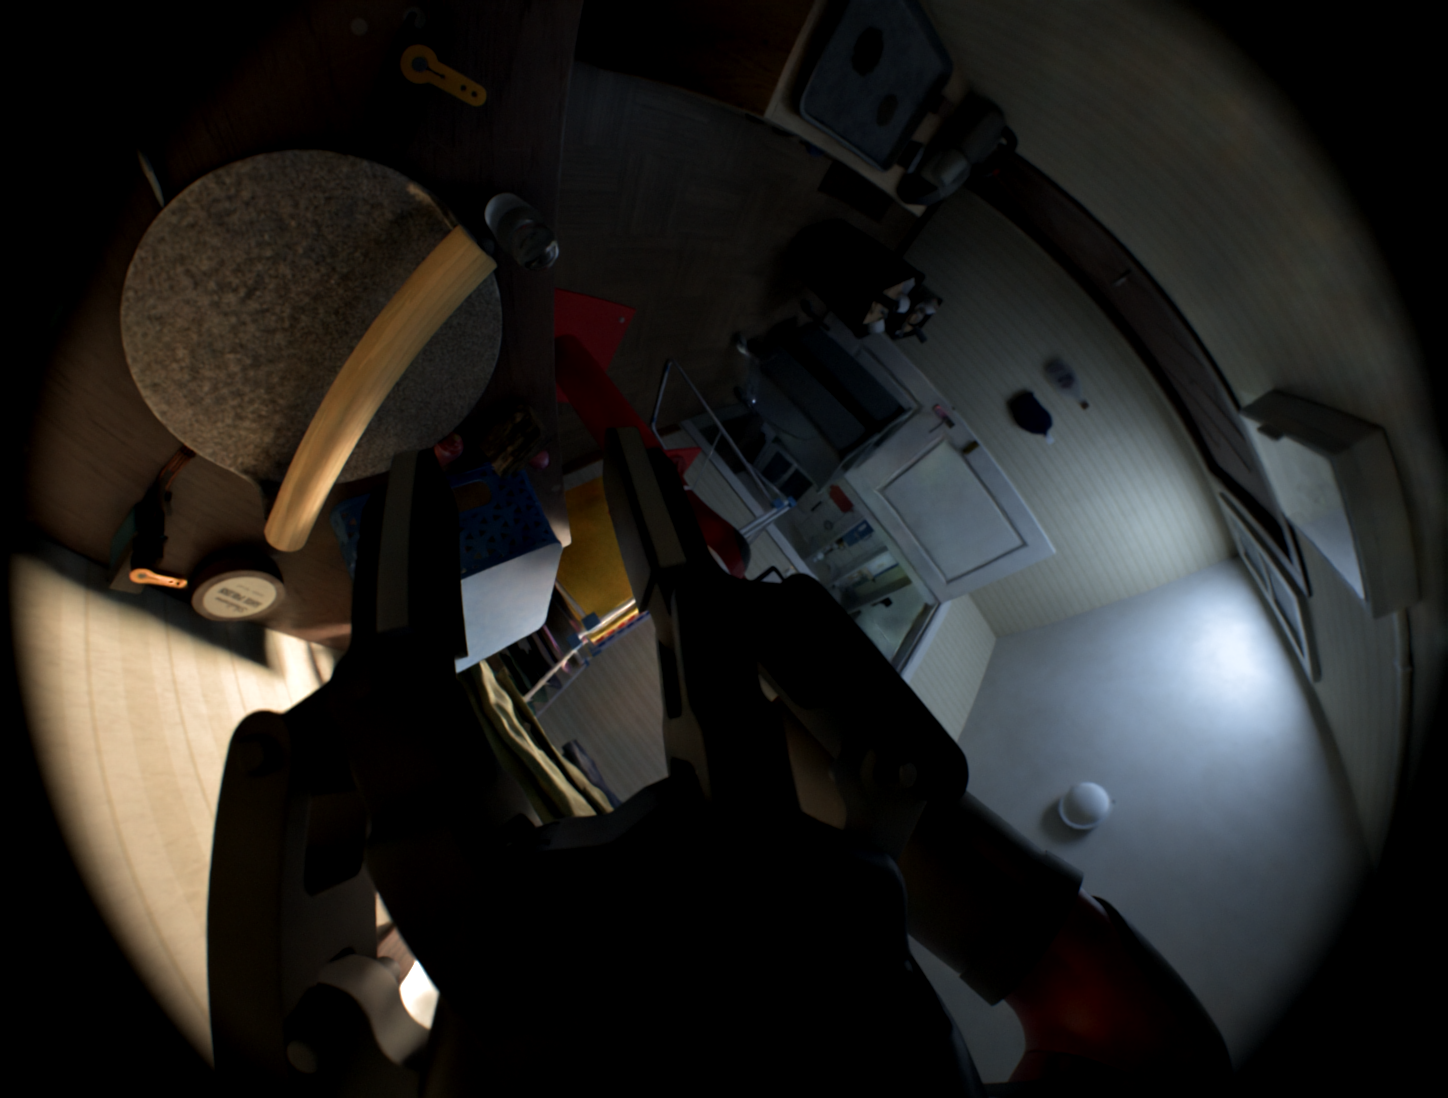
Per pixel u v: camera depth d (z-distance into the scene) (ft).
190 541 0.303
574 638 2.597
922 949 2.753
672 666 0.218
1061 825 2.931
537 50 0.217
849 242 3.691
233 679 0.420
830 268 3.766
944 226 4.454
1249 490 1.767
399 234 0.323
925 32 0.650
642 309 3.581
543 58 0.233
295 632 0.729
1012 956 0.236
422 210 0.319
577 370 3.035
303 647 0.775
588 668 4.160
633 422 3.000
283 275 0.223
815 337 5.365
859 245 3.684
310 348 0.335
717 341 5.031
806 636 0.192
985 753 5.116
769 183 2.824
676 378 5.232
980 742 5.444
